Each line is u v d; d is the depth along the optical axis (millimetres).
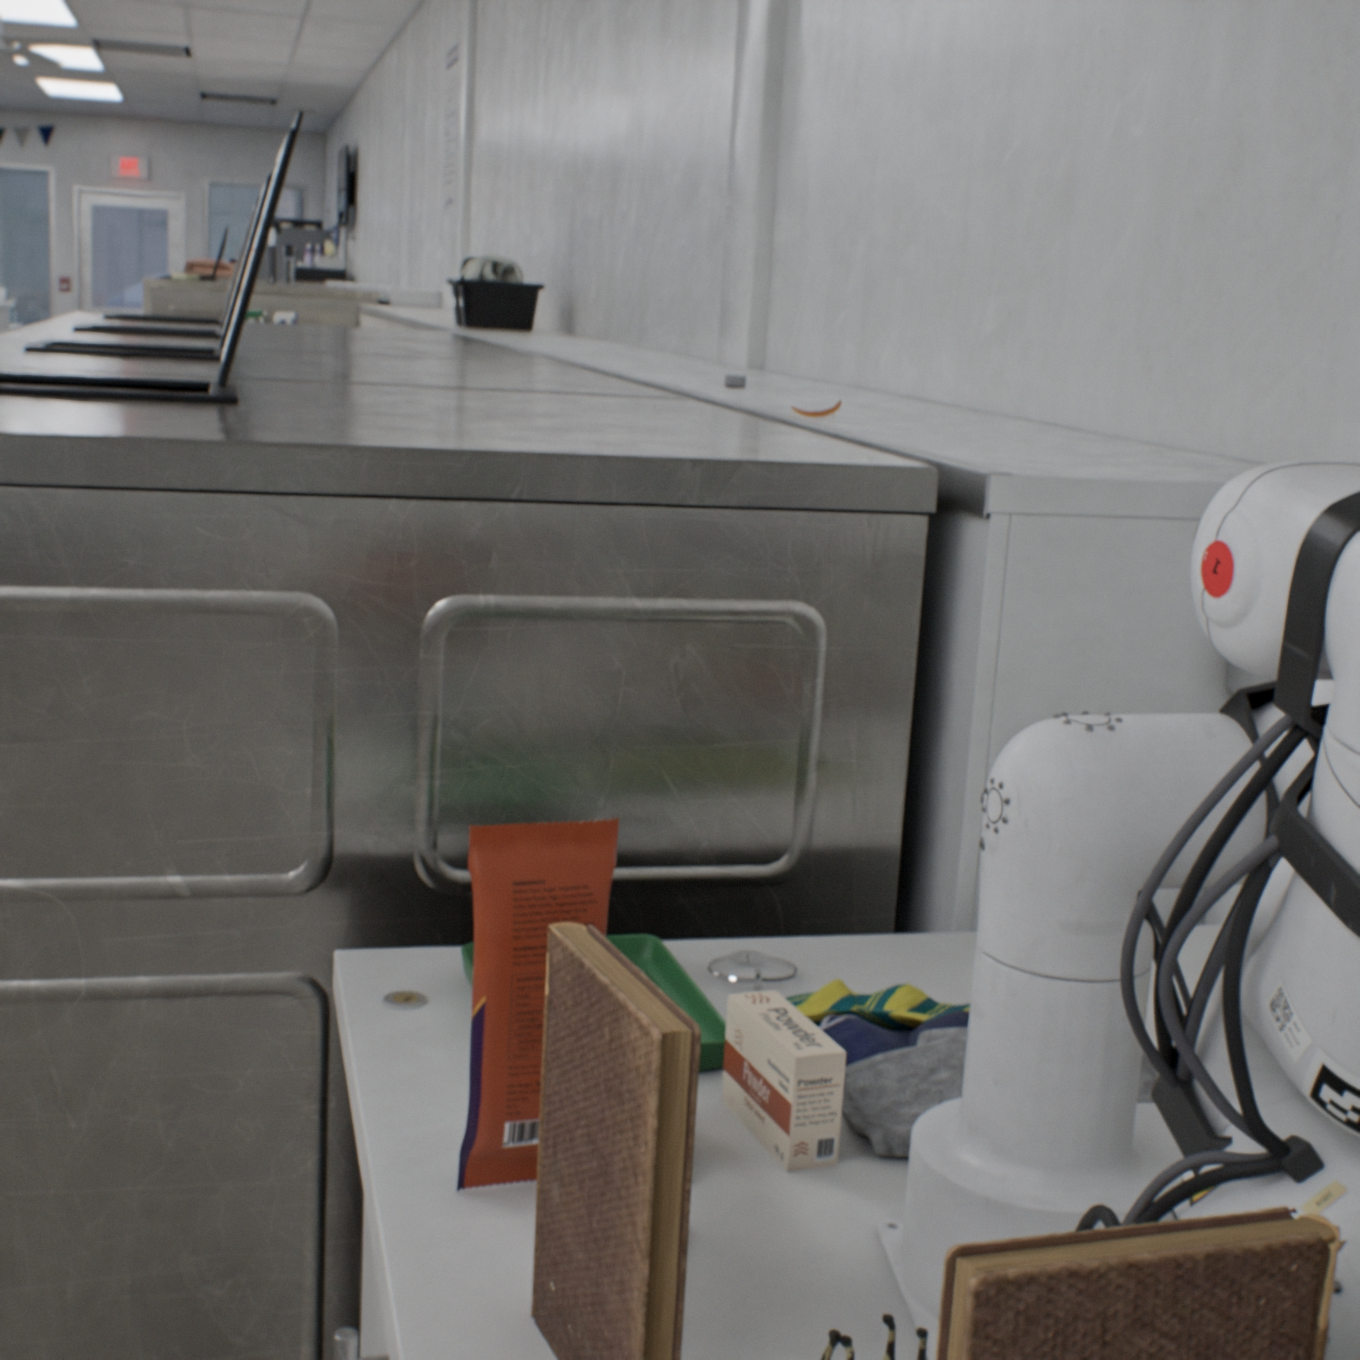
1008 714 1449
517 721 1397
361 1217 1451
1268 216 1679
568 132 5109
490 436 1471
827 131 2911
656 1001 732
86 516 1292
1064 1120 828
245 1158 1418
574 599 1387
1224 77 1755
